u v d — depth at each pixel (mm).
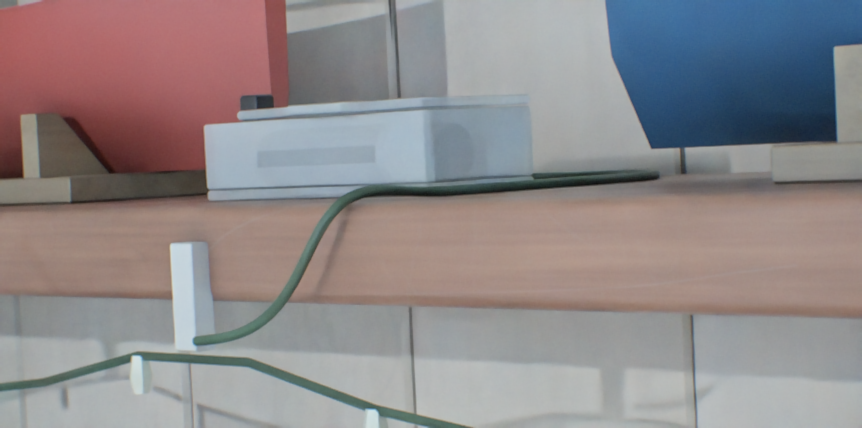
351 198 425
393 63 645
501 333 617
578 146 591
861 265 338
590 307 382
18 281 515
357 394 664
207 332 460
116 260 485
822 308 345
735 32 426
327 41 664
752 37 422
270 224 444
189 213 465
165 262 472
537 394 608
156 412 741
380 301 422
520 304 394
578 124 590
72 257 498
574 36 589
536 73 600
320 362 676
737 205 356
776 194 352
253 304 699
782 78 426
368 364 660
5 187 605
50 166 597
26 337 798
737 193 360
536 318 606
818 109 427
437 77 629
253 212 449
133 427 751
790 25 414
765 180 444
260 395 699
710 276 361
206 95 575
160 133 592
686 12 436
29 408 799
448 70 625
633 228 372
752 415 552
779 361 545
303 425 684
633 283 373
